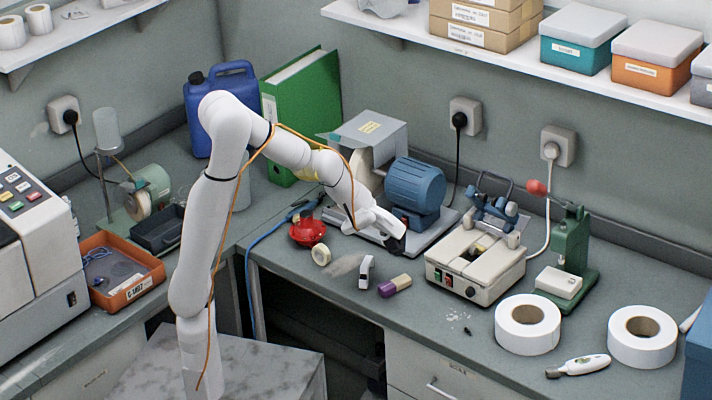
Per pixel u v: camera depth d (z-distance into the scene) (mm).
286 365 2572
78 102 3170
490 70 2833
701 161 2511
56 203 2528
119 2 2992
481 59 2560
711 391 2128
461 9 2567
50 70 3059
